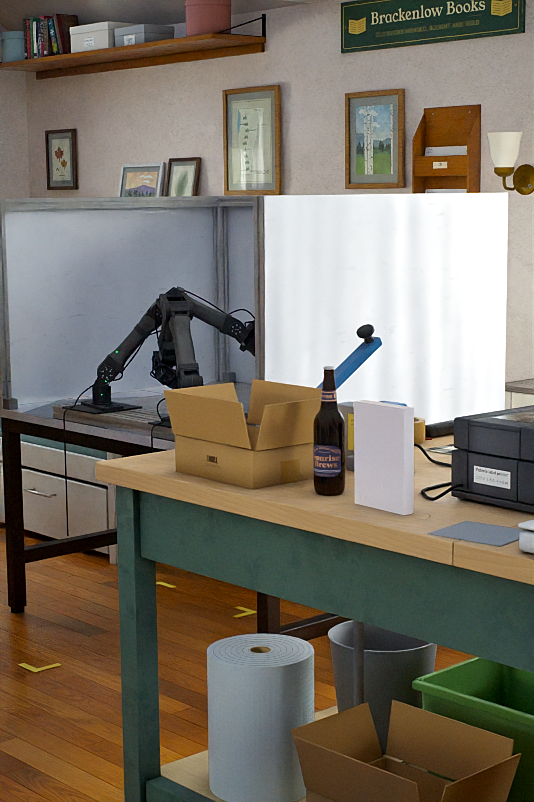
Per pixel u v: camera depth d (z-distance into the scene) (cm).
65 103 729.5
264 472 274.6
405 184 562.9
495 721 287.5
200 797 301.6
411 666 319.5
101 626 489.5
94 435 455.3
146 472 291.4
